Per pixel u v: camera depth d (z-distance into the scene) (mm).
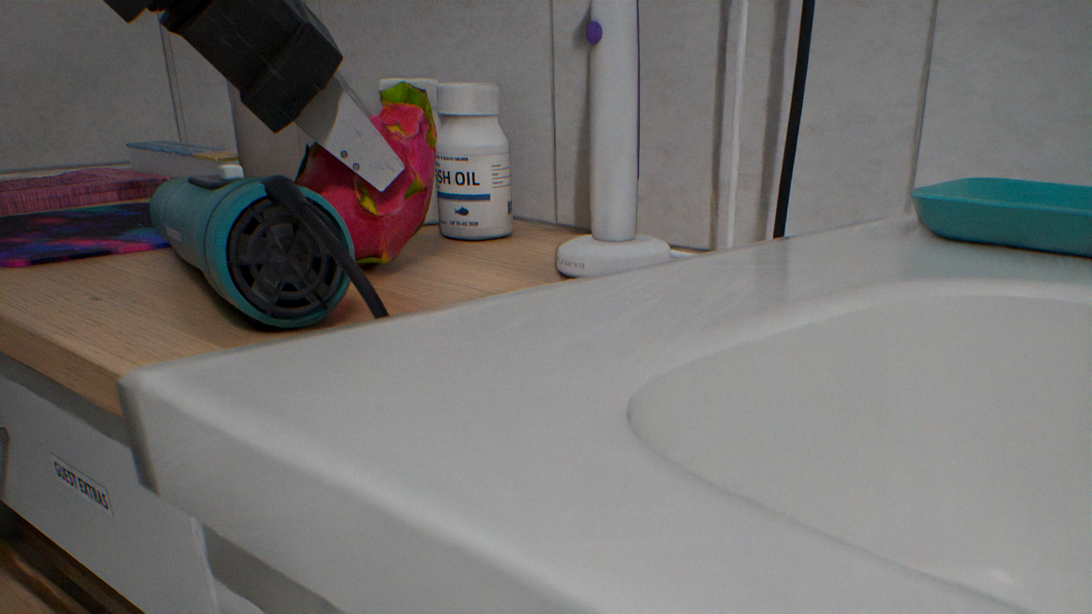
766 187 669
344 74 931
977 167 572
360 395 284
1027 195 524
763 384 360
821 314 377
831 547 205
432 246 739
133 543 583
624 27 591
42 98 1072
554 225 816
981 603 186
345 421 266
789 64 629
